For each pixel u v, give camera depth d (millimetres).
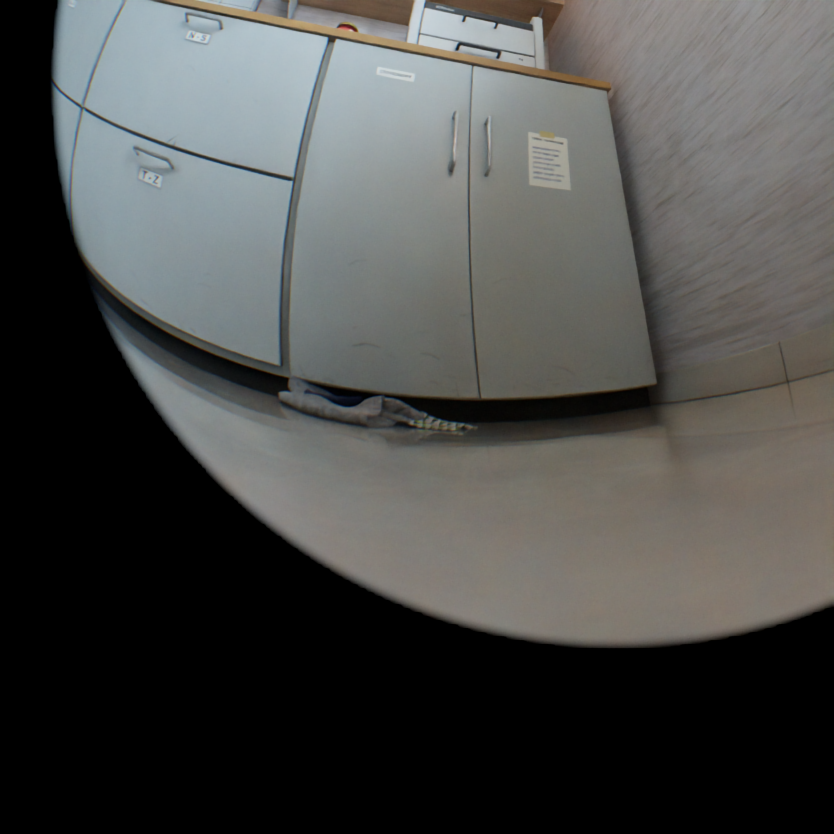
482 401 754
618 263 1058
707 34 1070
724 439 247
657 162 1160
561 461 248
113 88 566
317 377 583
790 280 717
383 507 94
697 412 506
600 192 1162
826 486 90
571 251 1023
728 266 861
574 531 94
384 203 879
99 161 454
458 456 261
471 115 1120
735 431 271
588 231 1076
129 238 449
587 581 52
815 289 665
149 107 637
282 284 713
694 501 116
